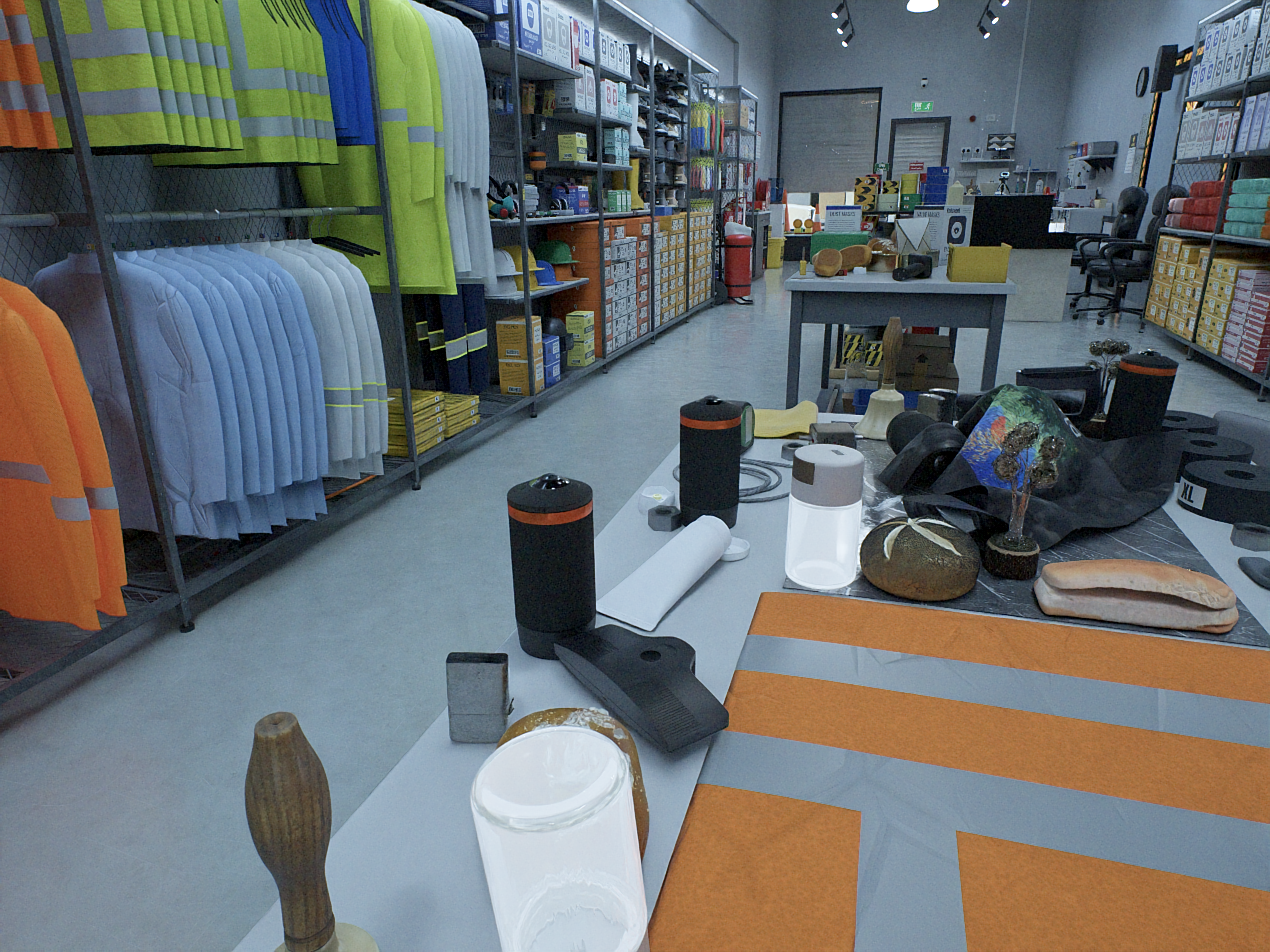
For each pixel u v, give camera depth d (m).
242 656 2.060
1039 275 7.058
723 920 0.366
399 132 2.842
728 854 0.402
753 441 1.072
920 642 0.588
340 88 2.466
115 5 1.781
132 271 1.939
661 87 7.312
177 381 2.012
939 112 13.331
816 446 0.680
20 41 1.561
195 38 1.961
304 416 2.354
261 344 2.177
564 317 5.313
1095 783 0.446
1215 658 0.560
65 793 1.588
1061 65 12.636
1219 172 6.386
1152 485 0.880
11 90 1.550
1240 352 4.682
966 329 6.826
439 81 2.832
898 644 0.586
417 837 0.422
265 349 2.180
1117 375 0.991
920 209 2.902
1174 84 7.646
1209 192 5.518
